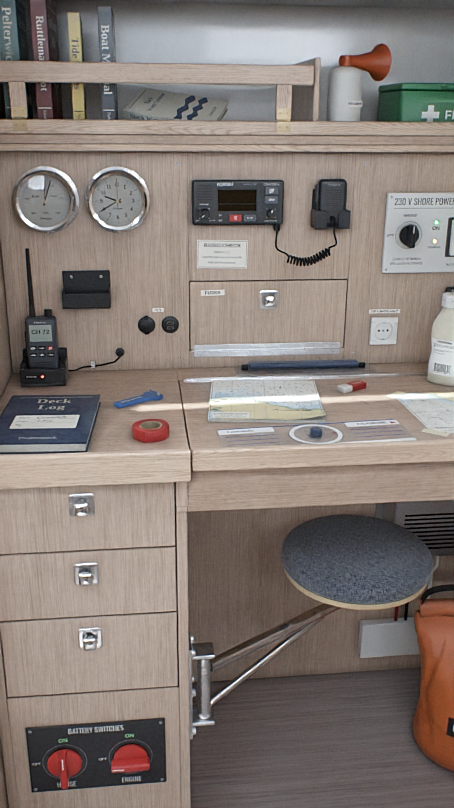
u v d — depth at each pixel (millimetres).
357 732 1842
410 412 1456
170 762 1476
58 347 1599
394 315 1712
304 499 1312
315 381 1623
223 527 1854
